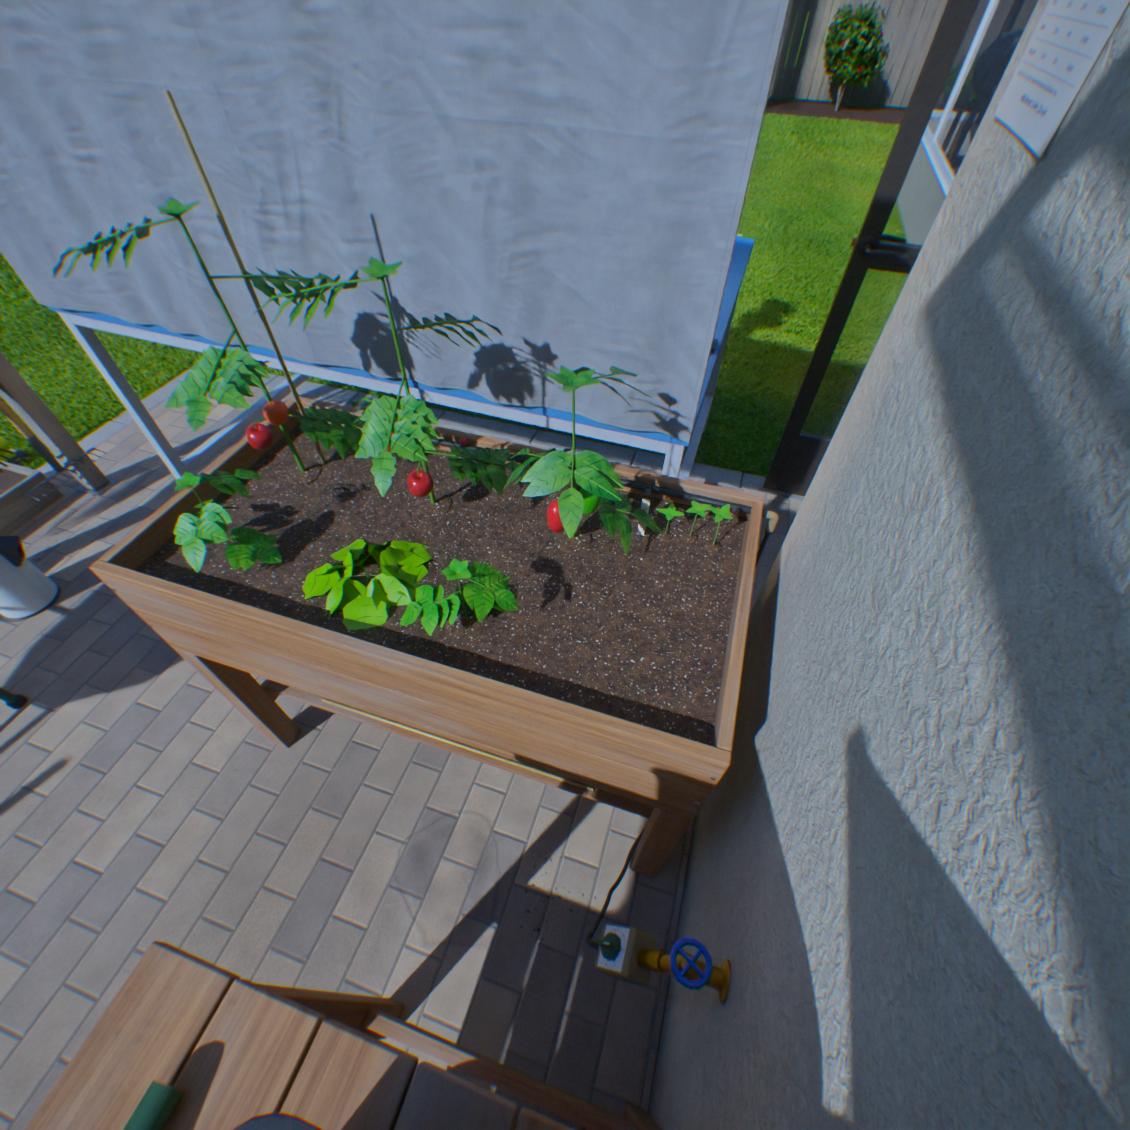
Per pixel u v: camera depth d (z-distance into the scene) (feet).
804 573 3.101
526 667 2.964
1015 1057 0.871
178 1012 1.588
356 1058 1.530
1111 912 0.774
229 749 5.091
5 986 3.929
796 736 2.464
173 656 5.726
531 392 3.945
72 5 3.021
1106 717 0.864
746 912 2.539
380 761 5.045
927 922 1.182
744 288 11.987
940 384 1.859
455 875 4.447
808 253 13.367
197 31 2.902
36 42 3.254
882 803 1.516
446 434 4.051
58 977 3.968
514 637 3.091
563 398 3.925
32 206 4.221
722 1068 2.308
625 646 3.059
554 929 4.218
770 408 8.882
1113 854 0.793
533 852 4.569
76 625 5.954
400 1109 1.505
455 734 3.319
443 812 4.763
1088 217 1.255
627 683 2.922
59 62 3.295
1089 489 1.030
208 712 5.326
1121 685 0.852
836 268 12.802
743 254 6.078
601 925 4.241
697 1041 2.820
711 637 3.102
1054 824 0.912
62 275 4.642
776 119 23.482
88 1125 1.435
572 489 2.756
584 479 2.794
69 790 4.823
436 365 4.034
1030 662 1.069
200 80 3.072
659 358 3.435
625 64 2.451
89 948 4.084
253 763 5.010
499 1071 3.036
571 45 2.486
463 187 3.049
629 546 3.332
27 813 4.692
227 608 2.972
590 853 4.573
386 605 3.201
